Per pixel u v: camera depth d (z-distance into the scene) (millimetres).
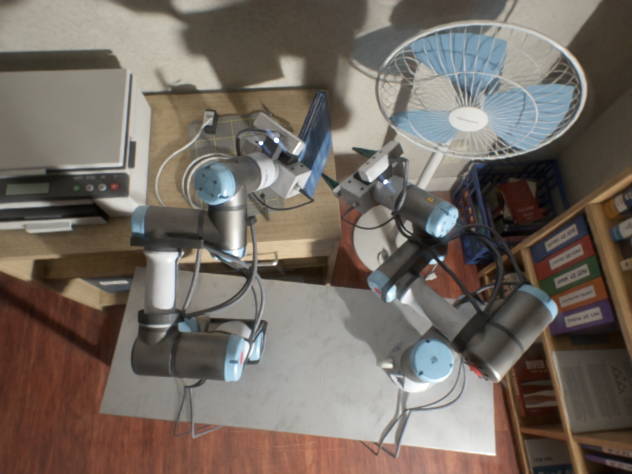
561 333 1321
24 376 1664
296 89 1264
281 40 1087
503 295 1684
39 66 1113
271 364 1110
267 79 1216
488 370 711
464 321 755
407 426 1072
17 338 1709
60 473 1563
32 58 1087
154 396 1077
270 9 999
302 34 1074
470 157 1119
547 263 1370
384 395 1094
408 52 1159
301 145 736
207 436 1615
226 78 1200
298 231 1101
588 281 1184
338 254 1861
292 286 1178
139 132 1093
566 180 1725
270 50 1116
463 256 1873
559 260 1306
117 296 1703
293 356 1118
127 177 999
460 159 1662
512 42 1156
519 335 724
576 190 1668
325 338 1136
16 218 1077
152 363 700
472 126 943
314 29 1063
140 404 1070
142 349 701
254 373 1102
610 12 1089
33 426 1609
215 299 1160
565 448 1565
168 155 1160
